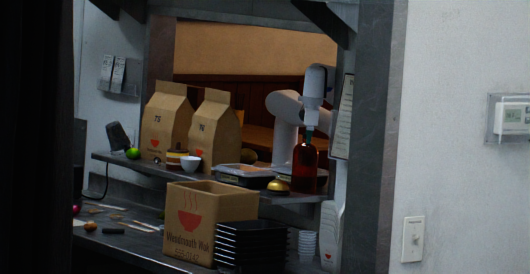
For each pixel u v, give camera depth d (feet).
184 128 19.227
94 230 17.962
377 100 11.867
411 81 11.961
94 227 17.822
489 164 12.664
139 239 17.591
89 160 21.289
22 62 9.360
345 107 17.028
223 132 18.435
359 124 12.022
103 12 21.080
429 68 12.085
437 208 12.288
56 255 9.570
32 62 9.334
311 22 17.638
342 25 17.077
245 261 15.686
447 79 12.235
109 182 20.679
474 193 12.571
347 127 16.947
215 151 18.370
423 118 12.088
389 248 11.944
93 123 21.227
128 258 16.785
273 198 16.863
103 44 21.066
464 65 12.354
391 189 11.902
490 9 12.505
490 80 12.581
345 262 12.120
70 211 9.677
